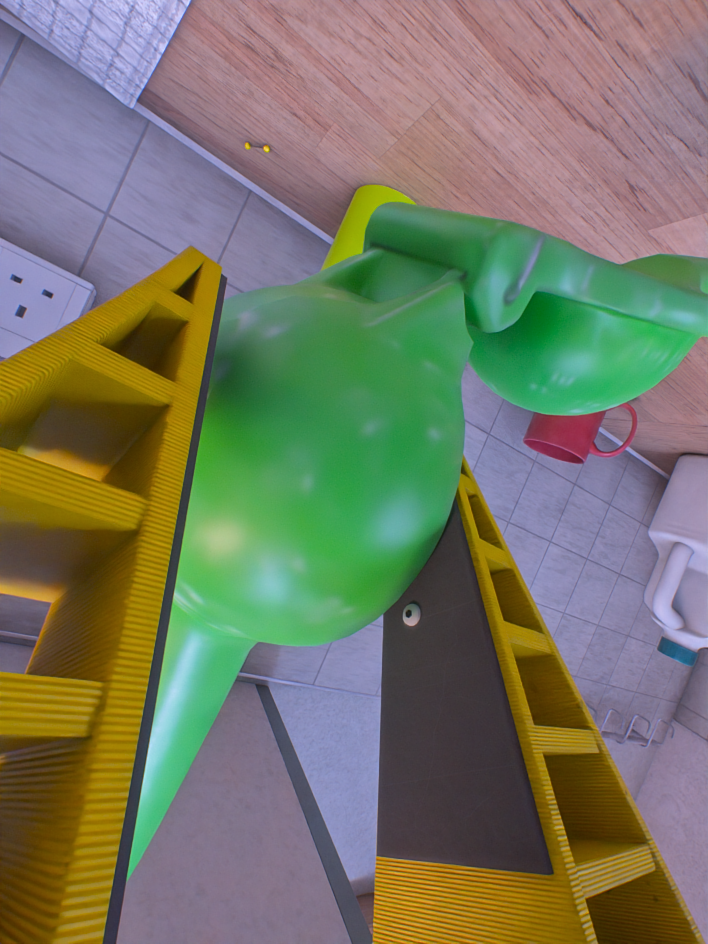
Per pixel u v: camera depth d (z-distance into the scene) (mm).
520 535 704
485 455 648
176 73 349
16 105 376
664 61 206
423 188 359
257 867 326
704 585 647
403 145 323
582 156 271
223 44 303
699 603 644
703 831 897
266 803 386
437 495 61
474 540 63
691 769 947
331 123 332
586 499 754
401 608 65
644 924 54
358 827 678
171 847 313
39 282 373
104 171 408
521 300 70
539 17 210
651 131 239
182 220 440
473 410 626
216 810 358
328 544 56
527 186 312
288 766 443
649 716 954
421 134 306
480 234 64
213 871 309
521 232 64
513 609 66
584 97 237
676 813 941
